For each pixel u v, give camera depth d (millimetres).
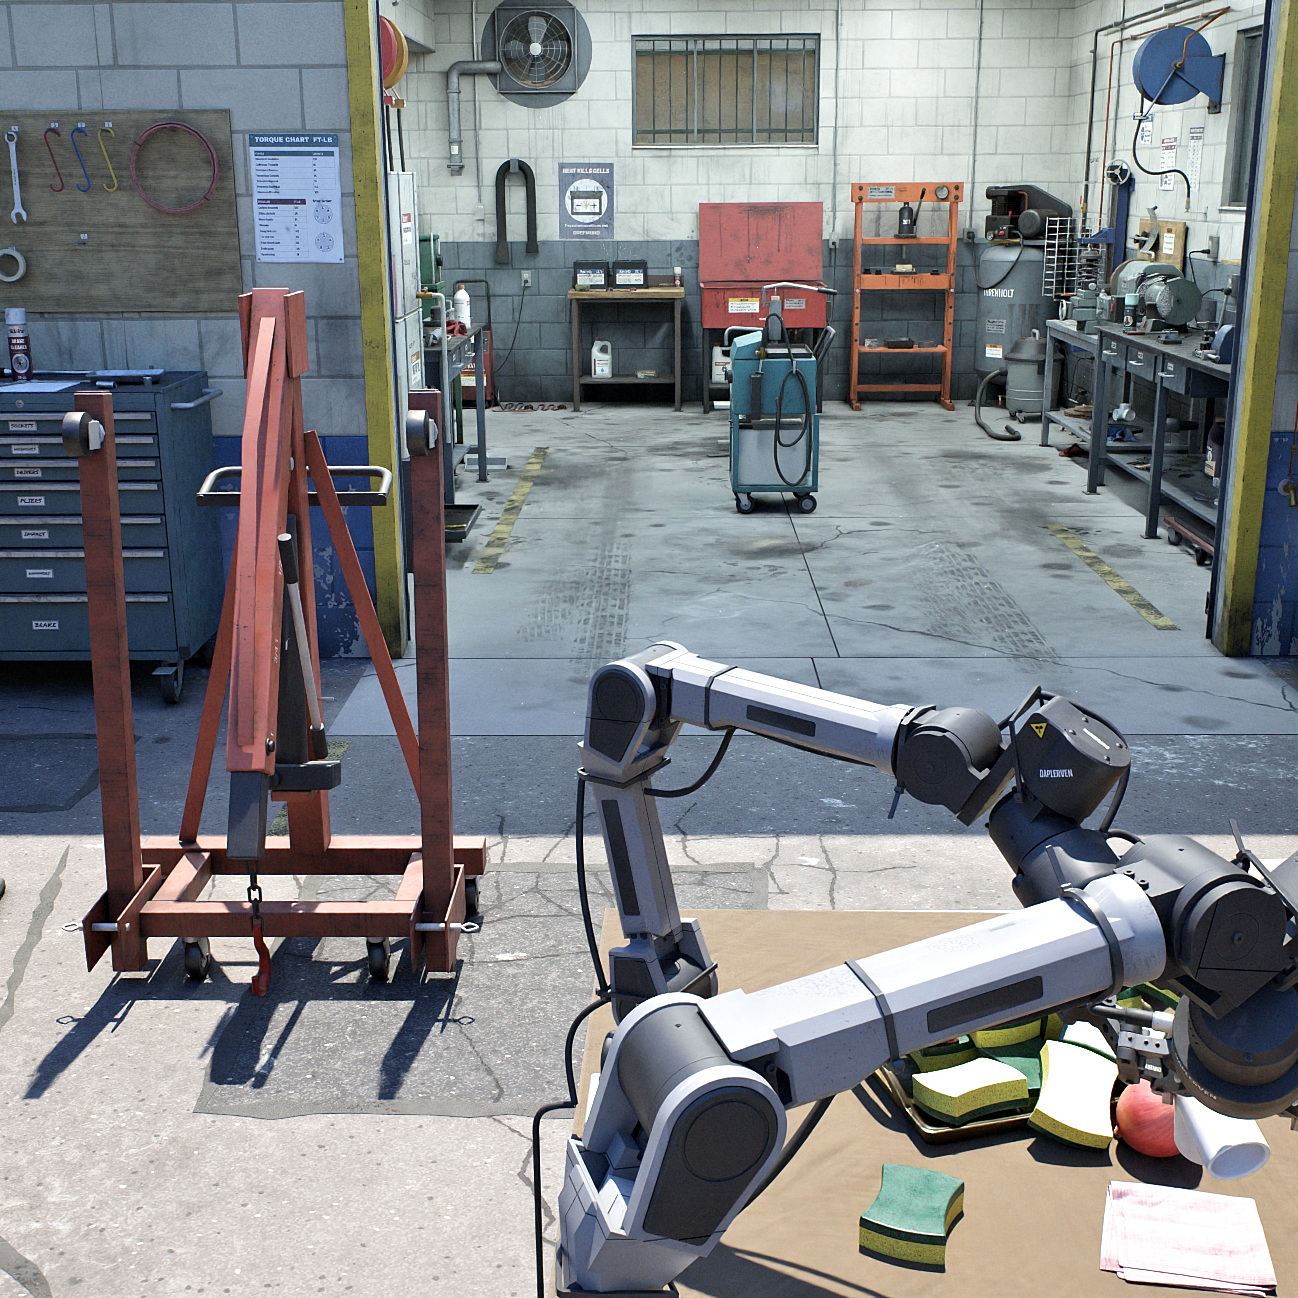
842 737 1229
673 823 4329
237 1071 3137
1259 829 4261
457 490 9000
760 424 8395
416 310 7374
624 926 1396
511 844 4199
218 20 5246
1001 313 11694
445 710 3341
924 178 12056
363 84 5287
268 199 5396
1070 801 1136
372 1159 2852
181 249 5434
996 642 5989
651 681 1312
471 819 4366
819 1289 1250
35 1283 2536
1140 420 9863
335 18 5239
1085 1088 1438
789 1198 1362
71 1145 2900
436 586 3294
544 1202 2728
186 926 3433
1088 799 1136
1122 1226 1315
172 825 4339
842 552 7445
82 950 3636
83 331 5534
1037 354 11156
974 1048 1551
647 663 1316
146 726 5131
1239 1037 825
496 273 12299
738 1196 727
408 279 7076
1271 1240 1304
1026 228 11515
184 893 3528
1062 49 11789
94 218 5410
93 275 5463
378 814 4405
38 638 5280
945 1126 1454
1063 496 8710
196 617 5383
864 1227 1293
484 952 3613
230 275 5456
